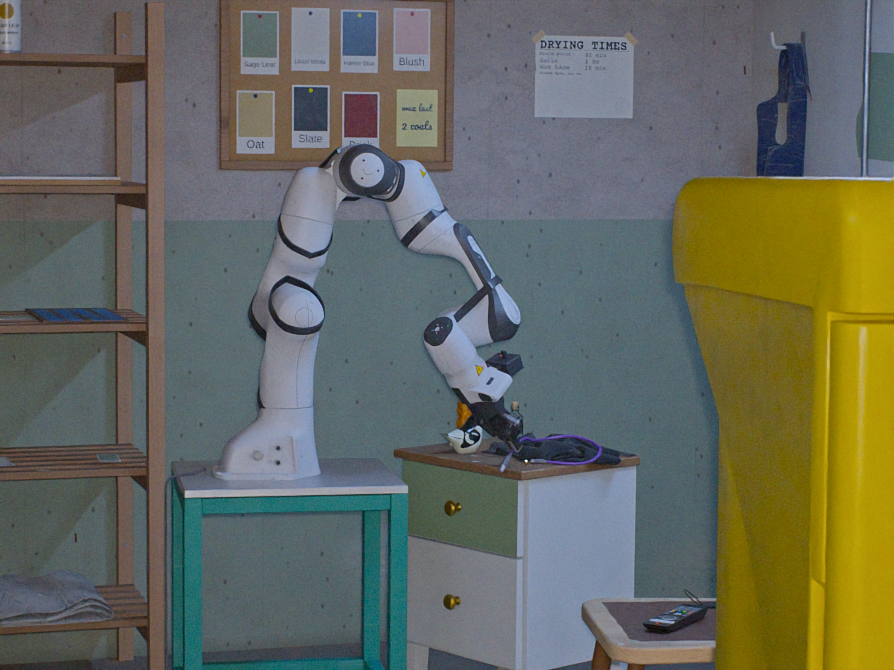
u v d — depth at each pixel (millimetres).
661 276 6017
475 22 5793
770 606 2451
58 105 5488
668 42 5961
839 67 5555
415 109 5755
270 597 5768
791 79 5706
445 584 4844
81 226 5533
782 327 2403
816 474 2240
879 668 2177
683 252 2755
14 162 5469
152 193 5079
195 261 5628
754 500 2510
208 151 5612
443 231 4524
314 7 5650
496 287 4543
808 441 2315
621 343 6000
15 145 5466
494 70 5820
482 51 5806
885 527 2167
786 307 2388
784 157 5722
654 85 5960
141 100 5549
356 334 5773
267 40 5621
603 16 5898
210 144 5612
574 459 4746
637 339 6013
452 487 4808
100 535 5619
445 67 5769
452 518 4814
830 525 2197
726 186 2577
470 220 5838
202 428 5673
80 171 5519
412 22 5731
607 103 5922
